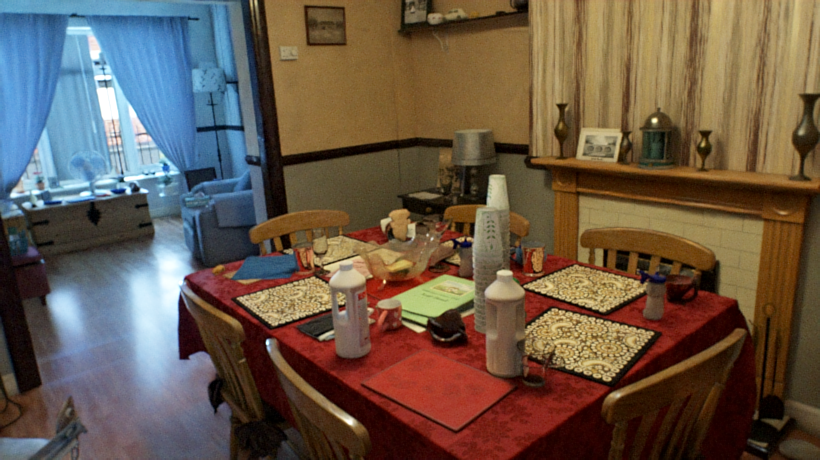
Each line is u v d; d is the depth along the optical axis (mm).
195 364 3019
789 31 1987
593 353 1368
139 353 3183
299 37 3505
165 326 3529
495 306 1283
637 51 2418
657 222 2493
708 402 1341
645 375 1324
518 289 1255
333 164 3810
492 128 3630
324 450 1225
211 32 6652
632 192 2519
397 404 1207
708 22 2182
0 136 5422
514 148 3501
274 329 1611
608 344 1408
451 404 1185
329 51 3655
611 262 2106
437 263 2073
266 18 3330
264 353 1656
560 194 2822
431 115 4046
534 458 1072
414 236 2456
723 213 2271
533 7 2771
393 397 1223
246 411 1763
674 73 2319
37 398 2765
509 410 1163
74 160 5485
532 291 1774
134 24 5922
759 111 2110
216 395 1890
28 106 5466
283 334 1576
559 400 1188
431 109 4033
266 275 2057
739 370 1682
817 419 2156
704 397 1272
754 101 2116
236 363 1637
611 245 2104
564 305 1665
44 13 5442
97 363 3092
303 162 3651
